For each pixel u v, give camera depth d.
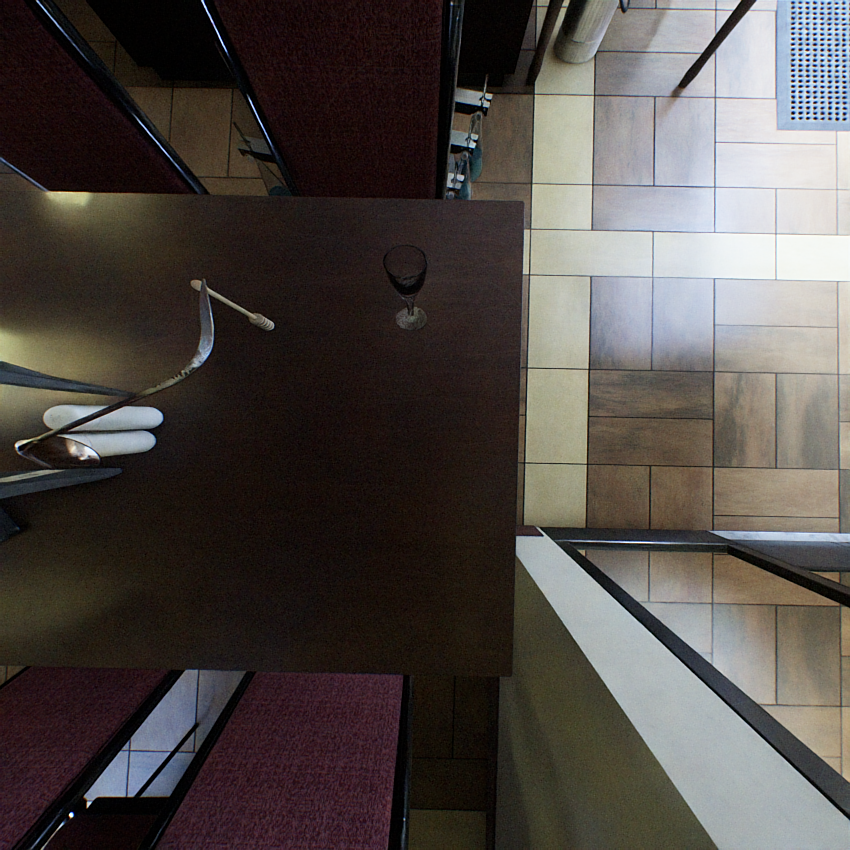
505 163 1.118
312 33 0.341
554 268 1.105
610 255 1.106
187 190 0.552
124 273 0.343
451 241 0.344
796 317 1.098
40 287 0.343
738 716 0.393
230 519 0.334
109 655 0.330
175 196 0.346
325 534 0.334
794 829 0.284
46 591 0.332
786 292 1.101
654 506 1.077
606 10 0.986
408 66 0.369
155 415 0.326
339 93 0.398
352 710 0.456
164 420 0.338
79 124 0.437
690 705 0.407
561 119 1.123
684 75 1.094
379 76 0.379
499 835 0.914
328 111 0.419
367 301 0.342
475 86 1.127
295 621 0.331
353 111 0.418
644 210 1.111
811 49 1.119
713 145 1.119
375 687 0.491
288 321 0.341
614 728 0.414
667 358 1.094
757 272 1.103
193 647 0.330
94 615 0.331
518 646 0.808
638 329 1.097
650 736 0.365
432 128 0.439
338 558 0.333
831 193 1.113
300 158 0.487
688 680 0.446
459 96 0.716
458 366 0.340
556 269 1.105
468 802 1.045
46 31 0.346
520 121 1.123
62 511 0.335
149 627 0.331
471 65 1.041
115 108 0.423
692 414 1.087
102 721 0.436
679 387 1.090
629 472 1.081
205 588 0.332
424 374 0.339
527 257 1.106
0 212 0.346
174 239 0.345
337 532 0.334
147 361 0.340
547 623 0.636
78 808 0.664
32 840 0.329
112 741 0.419
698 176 1.115
